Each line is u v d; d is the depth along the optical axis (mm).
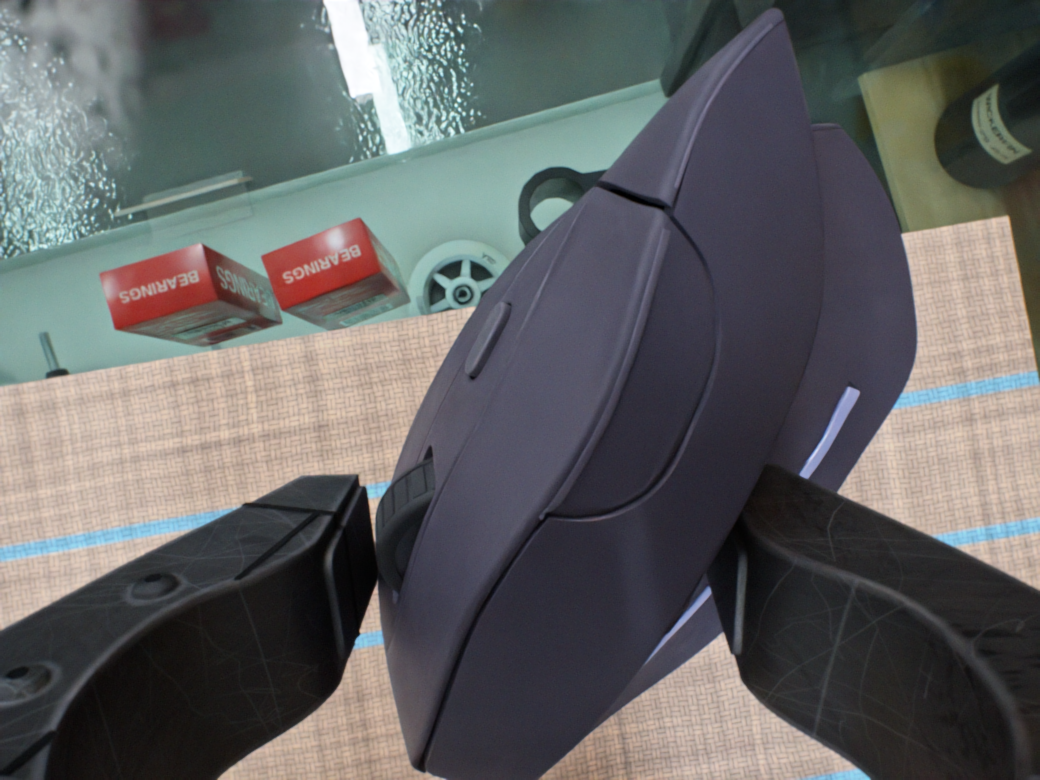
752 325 73
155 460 191
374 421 191
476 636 80
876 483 190
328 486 106
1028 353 191
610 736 189
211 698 84
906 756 77
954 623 70
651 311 67
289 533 93
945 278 192
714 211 68
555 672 82
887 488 190
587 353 71
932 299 191
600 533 74
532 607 78
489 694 85
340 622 96
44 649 73
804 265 75
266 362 191
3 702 65
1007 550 190
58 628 76
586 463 71
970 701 66
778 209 72
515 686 84
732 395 73
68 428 191
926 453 190
